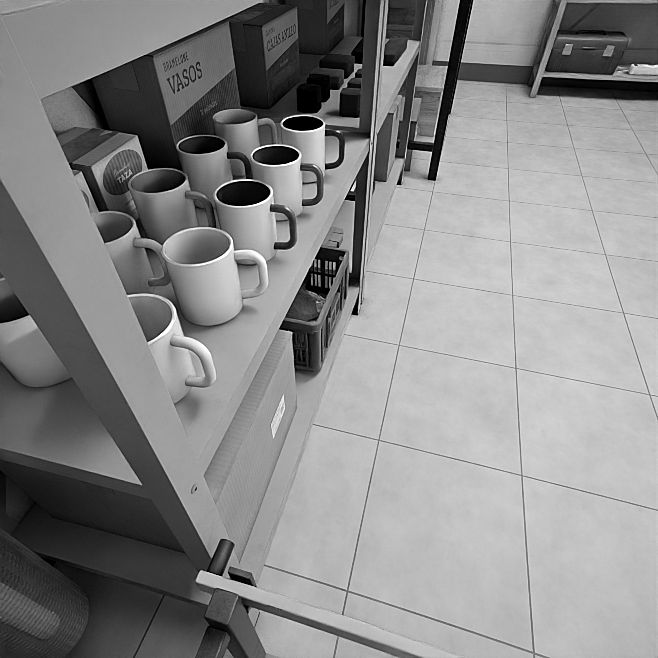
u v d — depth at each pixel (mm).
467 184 2012
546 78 3009
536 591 831
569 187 1989
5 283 463
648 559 876
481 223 1770
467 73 3102
